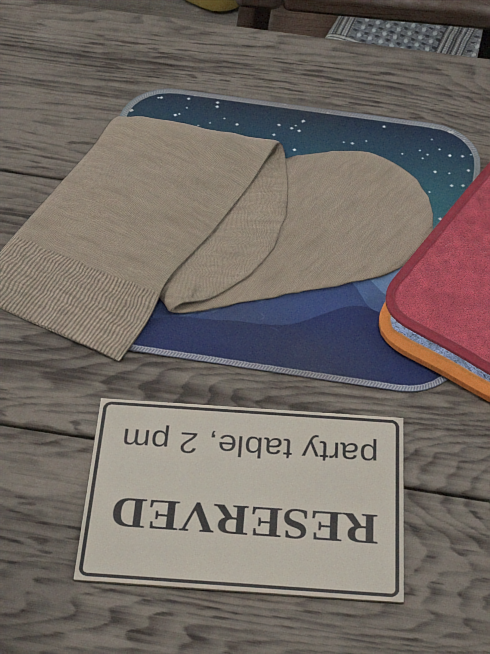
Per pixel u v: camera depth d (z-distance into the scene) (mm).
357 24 1233
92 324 740
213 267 760
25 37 876
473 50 1219
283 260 769
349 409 716
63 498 682
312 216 788
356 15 962
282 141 825
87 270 761
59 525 673
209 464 692
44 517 676
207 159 804
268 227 780
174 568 658
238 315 749
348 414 711
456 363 725
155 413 709
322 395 721
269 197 793
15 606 648
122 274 756
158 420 707
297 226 783
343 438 703
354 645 640
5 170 812
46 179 806
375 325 746
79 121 833
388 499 682
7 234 781
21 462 694
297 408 716
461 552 669
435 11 951
